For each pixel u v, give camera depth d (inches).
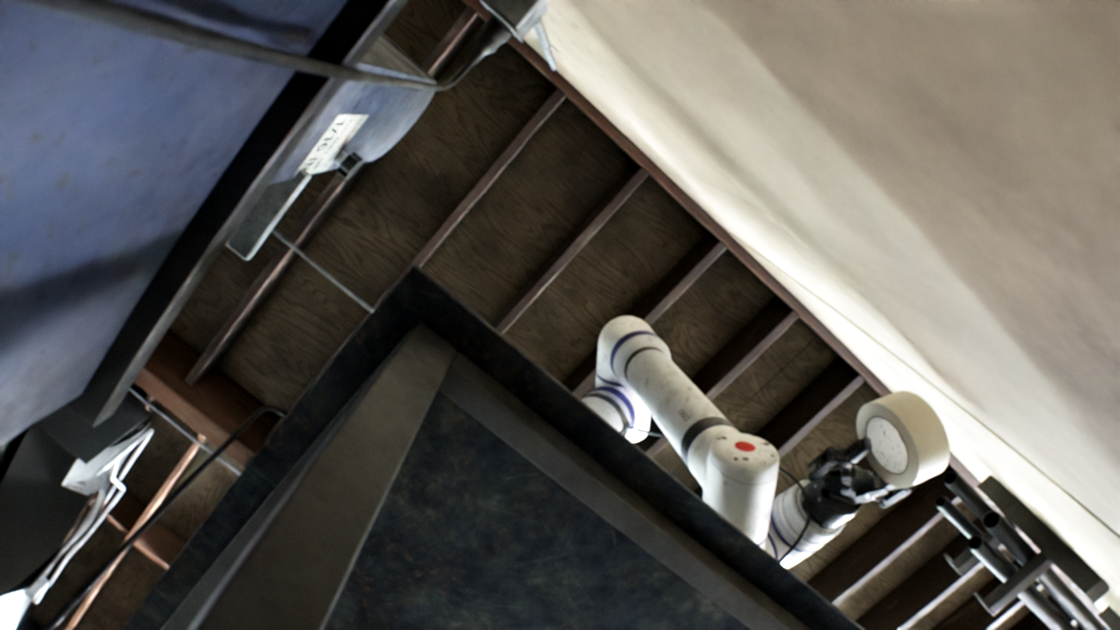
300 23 13.35
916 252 14.22
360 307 103.24
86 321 14.41
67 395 16.46
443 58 86.12
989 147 7.15
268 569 11.37
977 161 7.73
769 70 11.70
